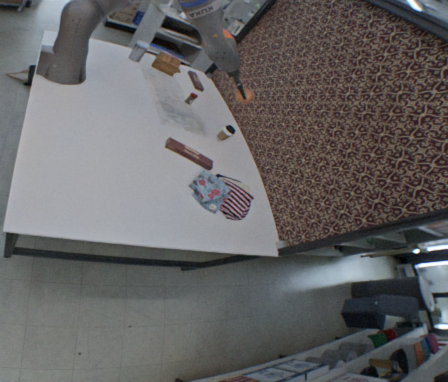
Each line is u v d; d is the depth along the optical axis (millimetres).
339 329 1480
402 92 347
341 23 471
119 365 1231
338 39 504
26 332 1263
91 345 1270
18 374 1154
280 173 898
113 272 1471
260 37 898
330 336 1437
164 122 1045
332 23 505
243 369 1158
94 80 1104
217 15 533
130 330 1330
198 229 824
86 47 866
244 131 1136
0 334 1240
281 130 880
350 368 807
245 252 816
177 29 1928
